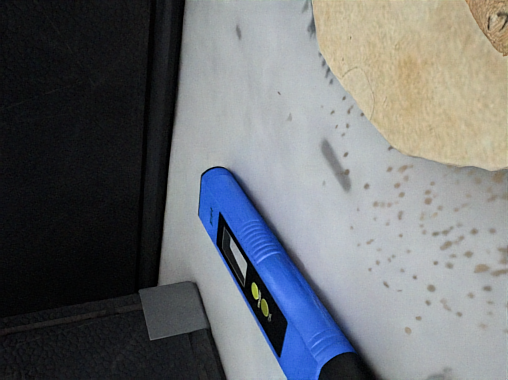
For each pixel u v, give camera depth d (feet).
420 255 0.371
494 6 0.254
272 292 0.529
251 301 0.589
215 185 0.690
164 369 0.851
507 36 0.249
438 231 0.351
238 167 0.712
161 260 1.327
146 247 1.300
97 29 0.908
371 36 0.352
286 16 0.531
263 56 0.595
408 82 0.321
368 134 0.416
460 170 0.327
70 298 1.430
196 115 0.883
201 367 0.871
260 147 0.631
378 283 0.424
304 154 0.524
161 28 0.901
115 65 0.970
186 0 0.870
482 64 0.266
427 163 0.355
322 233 0.505
